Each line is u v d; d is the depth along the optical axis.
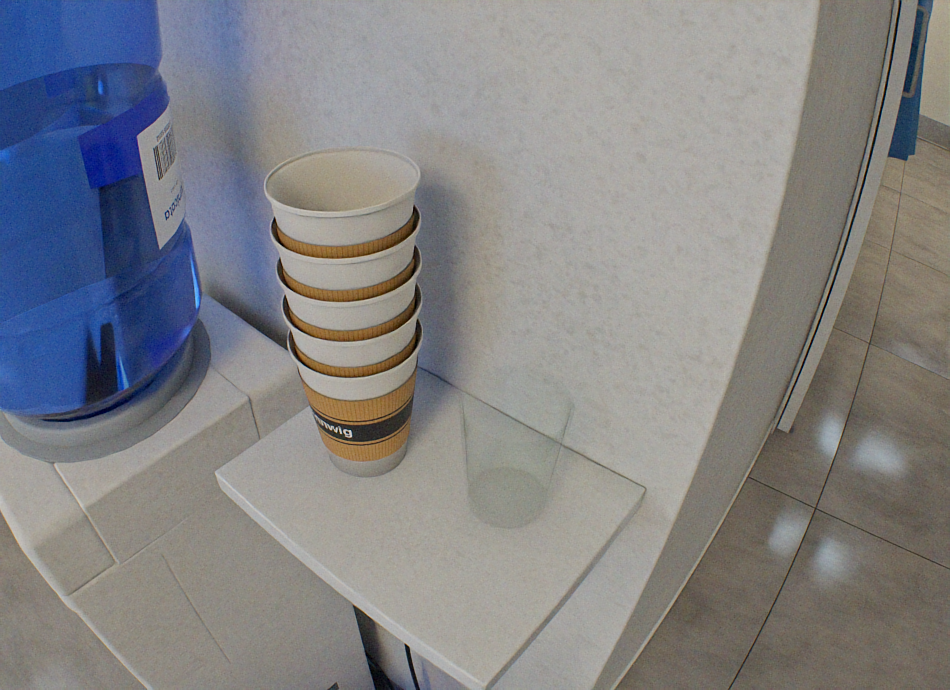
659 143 0.349
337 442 0.449
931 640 1.139
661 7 0.311
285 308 0.416
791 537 1.501
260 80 0.556
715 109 0.319
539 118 0.393
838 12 0.322
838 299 1.546
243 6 0.528
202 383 0.581
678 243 0.369
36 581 1.299
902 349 2.145
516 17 0.370
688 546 0.792
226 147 0.641
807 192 0.414
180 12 0.598
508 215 0.443
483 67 0.402
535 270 0.449
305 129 0.544
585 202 0.399
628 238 0.390
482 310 0.500
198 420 0.541
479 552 0.421
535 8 0.359
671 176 0.353
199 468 0.546
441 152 0.457
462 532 0.435
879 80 1.207
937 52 3.948
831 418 1.866
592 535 0.432
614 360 0.437
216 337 0.637
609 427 0.467
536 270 0.448
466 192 0.458
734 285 0.355
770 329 0.505
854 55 0.480
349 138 0.512
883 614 1.246
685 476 0.438
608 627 0.582
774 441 1.800
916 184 3.539
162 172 0.469
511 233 0.448
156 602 0.547
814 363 1.667
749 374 0.488
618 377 0.441
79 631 1.209
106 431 0.504
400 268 0.383
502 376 0.518
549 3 0.352
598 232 0.402
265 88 0.556
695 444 0.421
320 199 0.419
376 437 0.444
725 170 0.330
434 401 0.545
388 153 0.407
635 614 0.594
